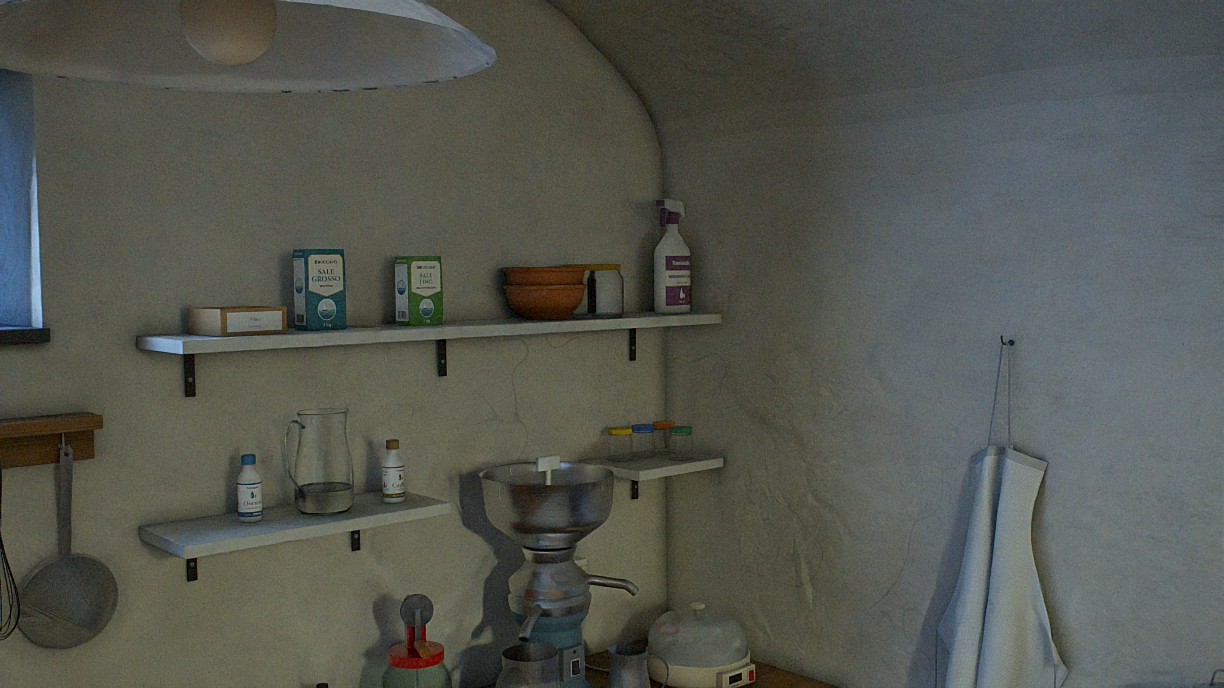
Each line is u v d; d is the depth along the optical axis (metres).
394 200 2.575
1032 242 2.346
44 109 2.091
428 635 2.687
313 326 2.319
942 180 2.491
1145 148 2.168
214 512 2.336
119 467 2.207
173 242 2.256
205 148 2.289
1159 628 2.195
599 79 2.944
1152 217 2.166
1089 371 2.271
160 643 2.274
